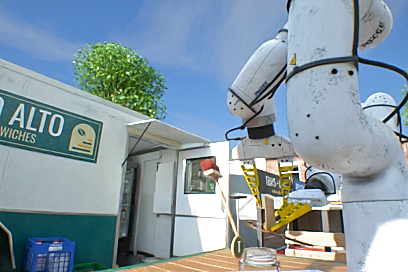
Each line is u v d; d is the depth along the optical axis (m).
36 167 2.057
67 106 2.387
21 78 2.066
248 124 0.491
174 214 3.246
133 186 4.222
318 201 0.575
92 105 2.618
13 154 1.923
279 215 0.625
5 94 1.934
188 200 3.174
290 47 0.257
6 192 1.829
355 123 0.196
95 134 2.580
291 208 0.642
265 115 0.474
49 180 2.127
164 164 3.847
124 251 3.850
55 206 2.125
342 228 1.892
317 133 0.210
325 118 0.205
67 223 2.179
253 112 0.435
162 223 3.690
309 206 0.587
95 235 2.373
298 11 0.248
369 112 0.551
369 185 0.241
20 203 1.898
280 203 1.569
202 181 5.313
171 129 2.858
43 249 1.673
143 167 4.477
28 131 2.046
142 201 4.277
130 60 9.020
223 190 2.903
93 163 2.510
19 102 2.019
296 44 0.245
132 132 2.995
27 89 2.097
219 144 3.130
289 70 0.254
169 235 3.519
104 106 2.739
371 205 0.231
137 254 4.032
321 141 0.208
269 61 0.380
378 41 0.298
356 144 0.200
